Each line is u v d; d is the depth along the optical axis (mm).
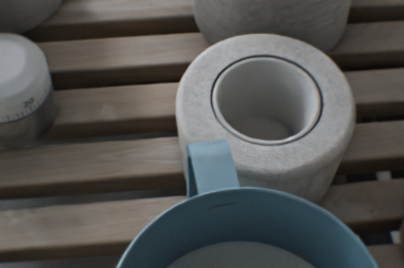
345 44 572
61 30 584
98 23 582
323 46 549
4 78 469
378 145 520
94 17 582
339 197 495
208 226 362
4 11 541
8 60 477
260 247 379
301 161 422
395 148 519
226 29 535
